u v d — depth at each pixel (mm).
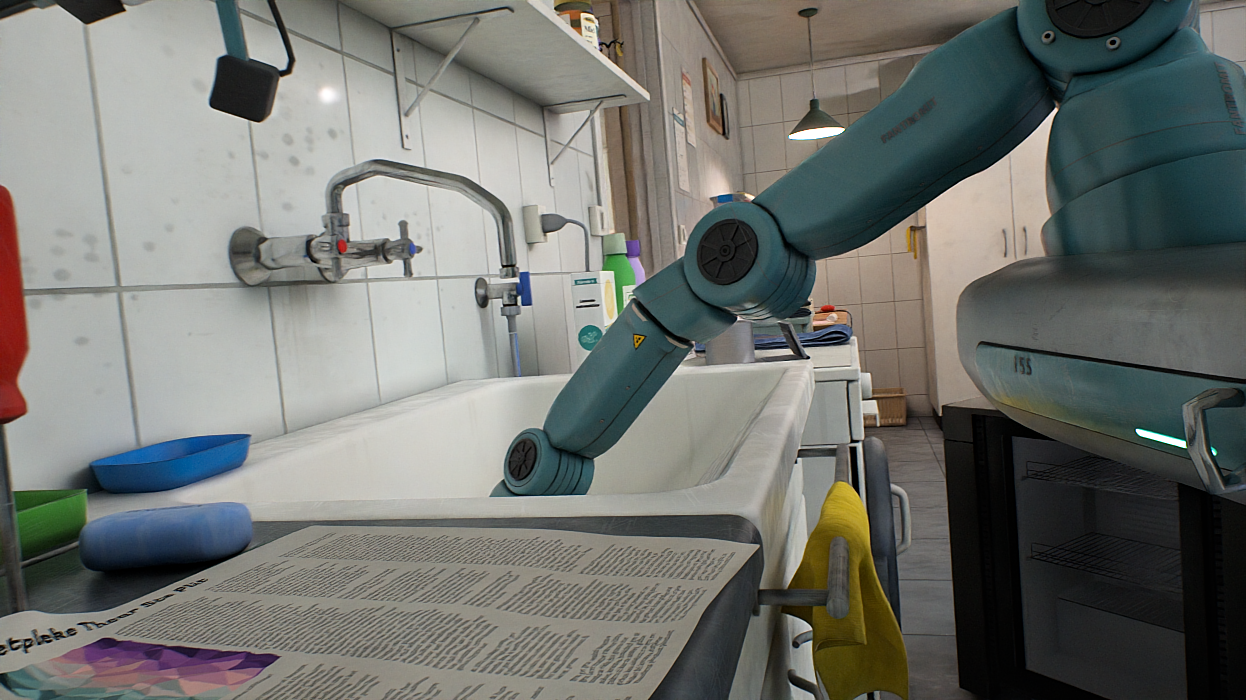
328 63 1098
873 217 686
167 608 393
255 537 521
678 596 362
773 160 5532
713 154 4375
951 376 4820
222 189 895
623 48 3174
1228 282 345
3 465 347
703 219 741
